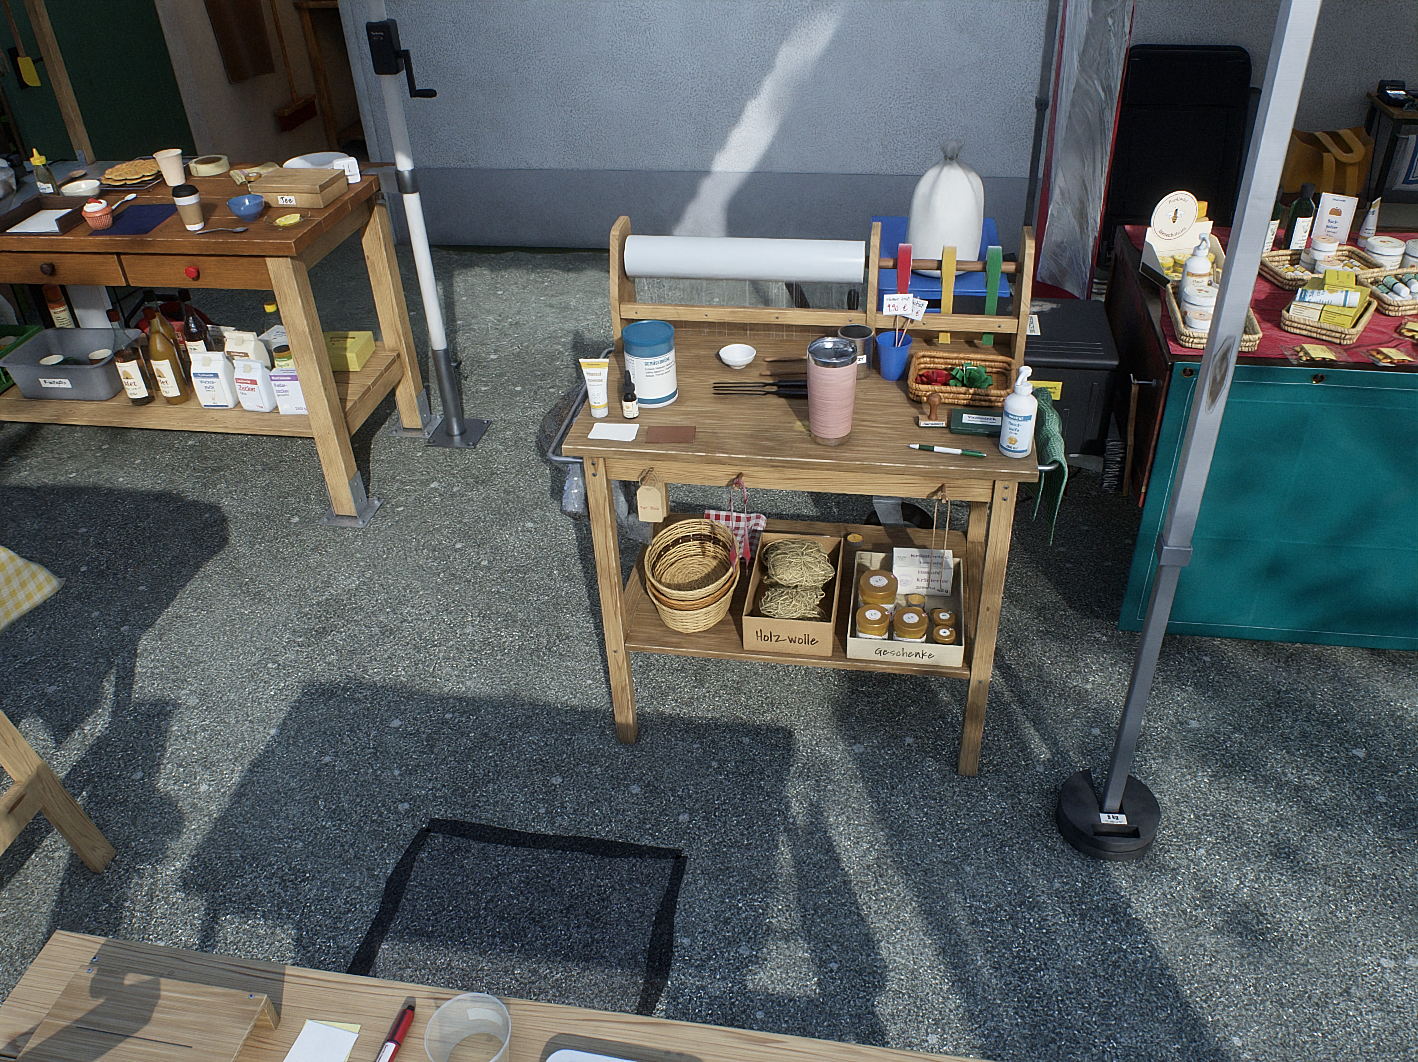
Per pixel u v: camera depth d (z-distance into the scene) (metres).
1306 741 2.449
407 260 5.033
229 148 5.504
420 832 2.328
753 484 2.078
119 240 2.858
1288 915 2.087
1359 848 2.205
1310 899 2.113
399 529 3.260
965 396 2.105
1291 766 2.391
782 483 2.066
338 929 2.139
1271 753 2.424
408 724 2.596
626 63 4.580
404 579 3.059
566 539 3.189
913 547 2.596
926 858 2.232
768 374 2.248
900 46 4.372
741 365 2.264
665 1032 1.124
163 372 3.251
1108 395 2.511
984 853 2.237
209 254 2.877
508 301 4.605
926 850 2.248
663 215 4.921
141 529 3.308
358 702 2.662
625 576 3.036
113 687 2.732
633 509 3.303
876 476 2.024
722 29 4.444
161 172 3.228
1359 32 4.071
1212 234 2.812
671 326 2.131
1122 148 4.225
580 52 4.584
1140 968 2.010
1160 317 2.422
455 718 2.607
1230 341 1.637
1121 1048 1.886
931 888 2.172
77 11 4.349
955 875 2.195
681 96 4.622
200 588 3.056
